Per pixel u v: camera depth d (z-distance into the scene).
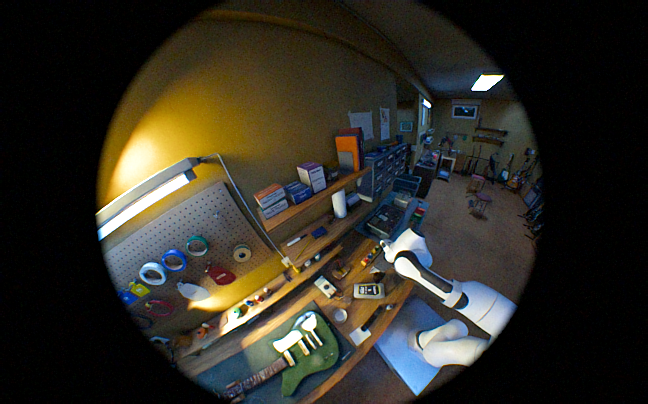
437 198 2.315
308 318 0.537
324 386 0.254
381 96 0.792
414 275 0.282
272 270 0.686
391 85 0.836
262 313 0.609
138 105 0.122
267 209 0.401
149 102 0.141
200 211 0.338
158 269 0.228
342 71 0.503
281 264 0.719
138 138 0.154
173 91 0.174
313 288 0.736
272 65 0.318
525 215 0.953
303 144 0.546
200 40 0.144
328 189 0.512
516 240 0.814
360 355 0.356
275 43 0.277
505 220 1.156
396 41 0.541
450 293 0.185
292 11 0.208
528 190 1.052
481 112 1.715
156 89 0.139
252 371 0.303
